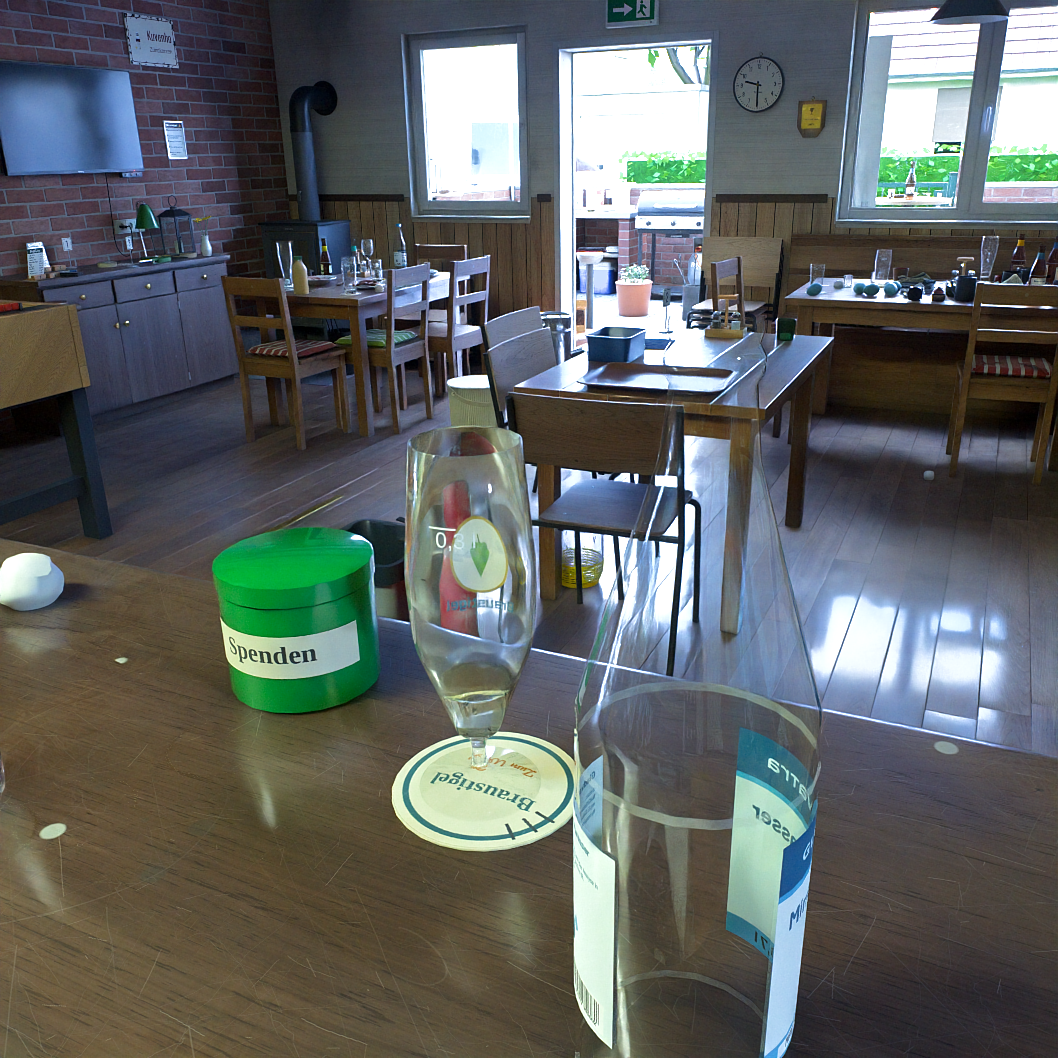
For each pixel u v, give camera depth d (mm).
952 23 4504
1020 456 4739
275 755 572
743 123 5829
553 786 536
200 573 3584
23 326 3451
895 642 2988
